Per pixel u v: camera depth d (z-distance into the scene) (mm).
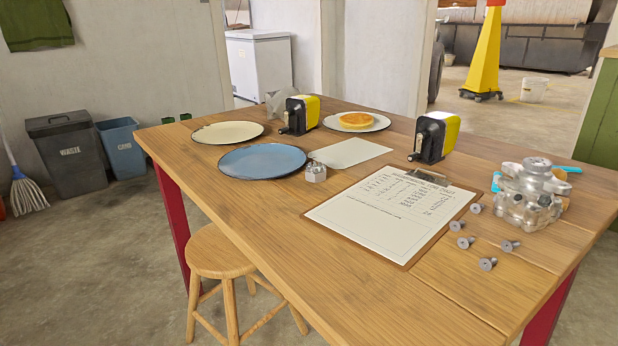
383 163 854
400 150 925
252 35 3892
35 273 1654
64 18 2190
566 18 5097
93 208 2187
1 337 1331
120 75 2563
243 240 590
